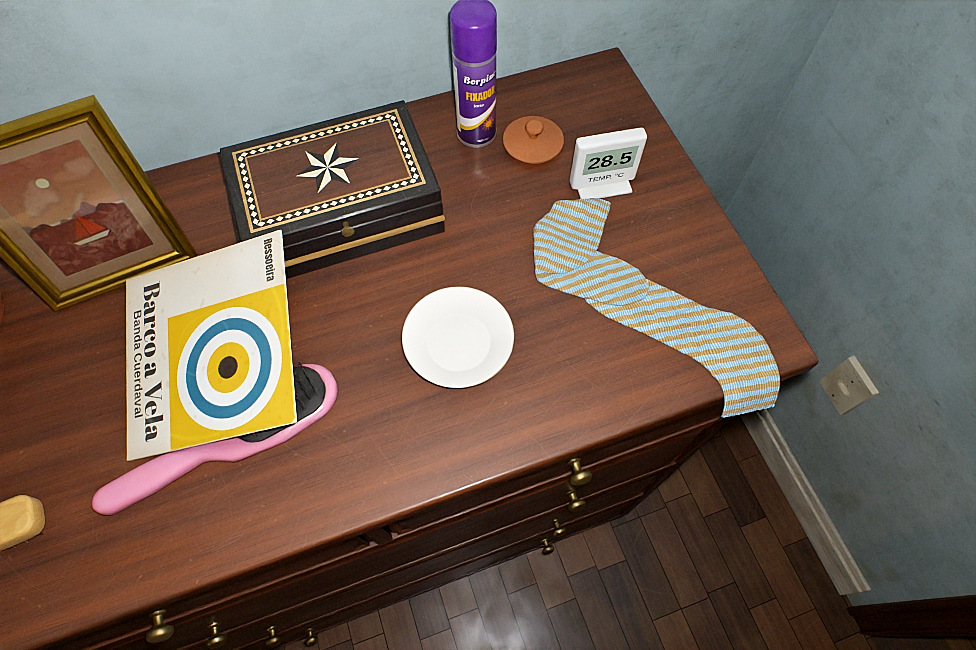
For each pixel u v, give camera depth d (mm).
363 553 750
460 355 626
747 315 654
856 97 964
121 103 682
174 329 602
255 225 613
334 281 673
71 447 594
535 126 726
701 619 1391
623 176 716
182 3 615
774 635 1376
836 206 1075
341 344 640
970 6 761
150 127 720
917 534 1133
